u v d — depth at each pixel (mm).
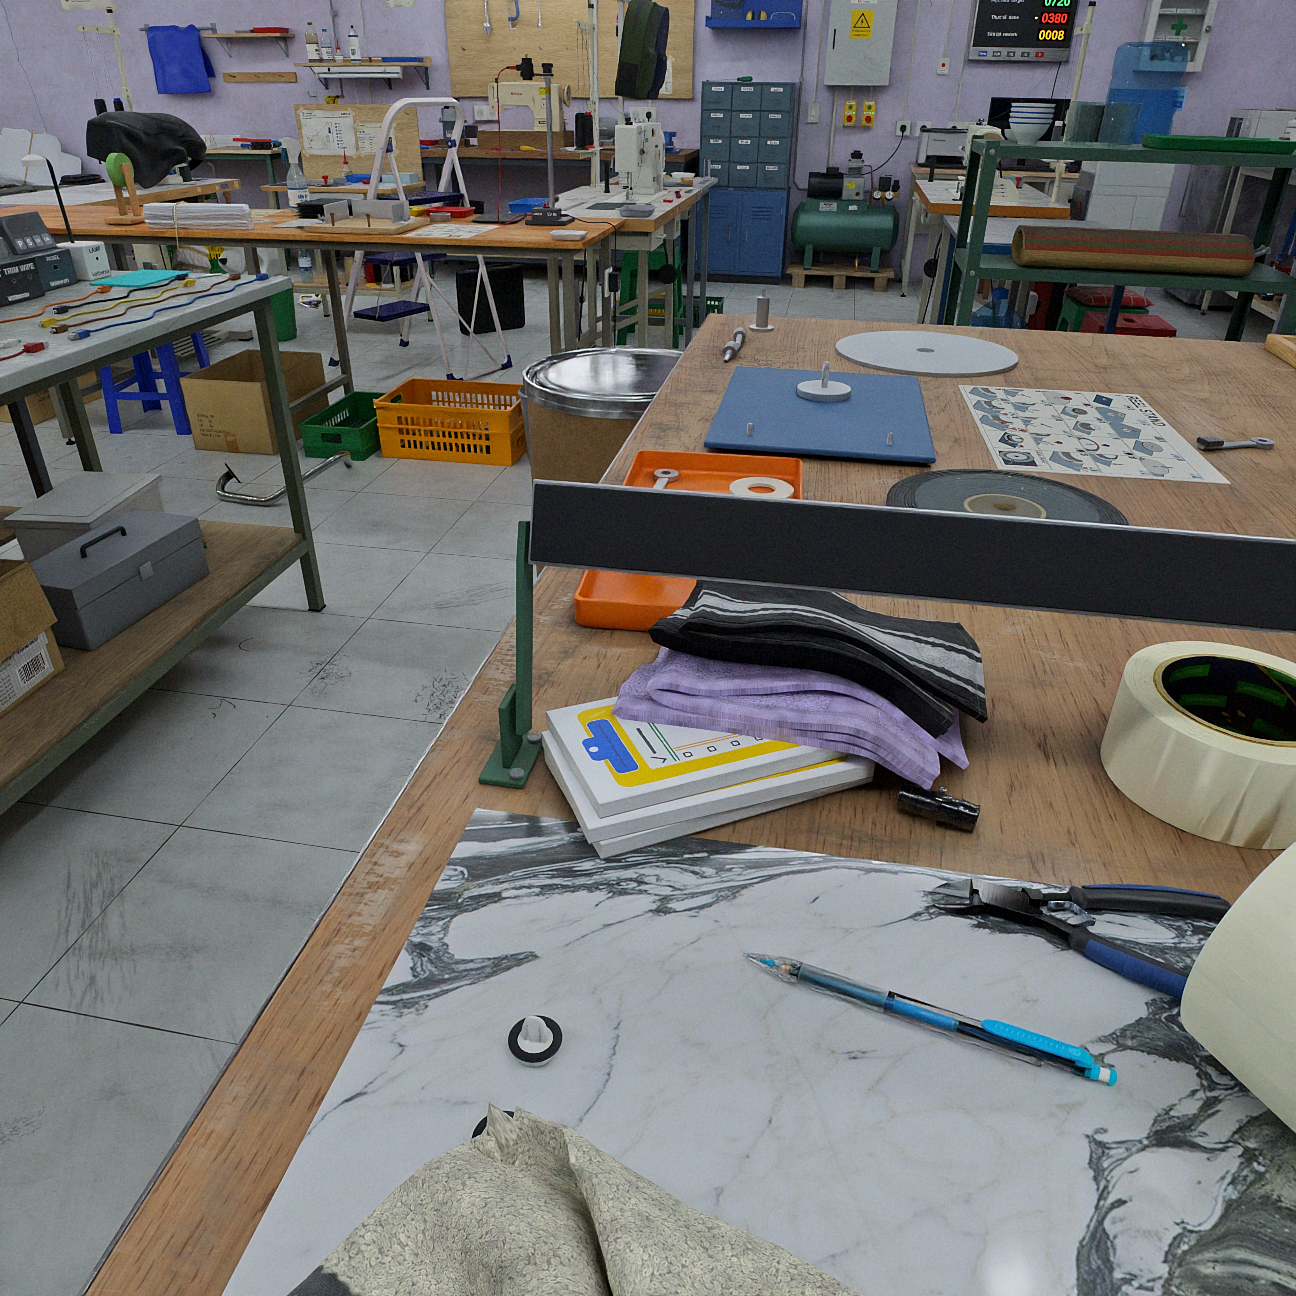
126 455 3442
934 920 412
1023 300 4221
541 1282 242
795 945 400
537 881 431
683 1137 326
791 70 6162
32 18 6848
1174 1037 361
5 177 6880
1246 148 2439
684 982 383
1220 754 439
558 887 428
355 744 1948
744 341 1349
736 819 467
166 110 7006
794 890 427
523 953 395
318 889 1597
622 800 441
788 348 1315
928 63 6003
